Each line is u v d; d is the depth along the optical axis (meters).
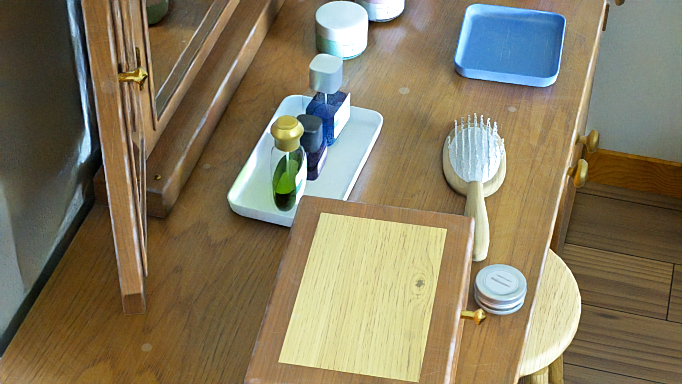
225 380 1.308
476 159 1.504
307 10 1.765
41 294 1.389
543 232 1.463
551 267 1.864
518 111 1.615
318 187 1.509
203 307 1.378
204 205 1.489
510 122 1.600
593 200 2.637
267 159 1.543
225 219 1.473
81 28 1.412
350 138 1.572
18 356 1.328
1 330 1.358
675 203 2.633
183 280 1.405
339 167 1.534
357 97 1.632
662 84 2.504
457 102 1.627
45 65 1.344
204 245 1.444
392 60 1.687
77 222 1.499
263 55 1.692
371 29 1.735
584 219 2.597
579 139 1.972
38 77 1.333
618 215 2.606
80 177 1.484
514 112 1.614
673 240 2.557
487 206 1.492
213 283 1.403
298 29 1.734
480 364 1.326
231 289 1.397
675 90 2.505
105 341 1.343
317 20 1.665
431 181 1.522
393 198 1.501
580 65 1.683
